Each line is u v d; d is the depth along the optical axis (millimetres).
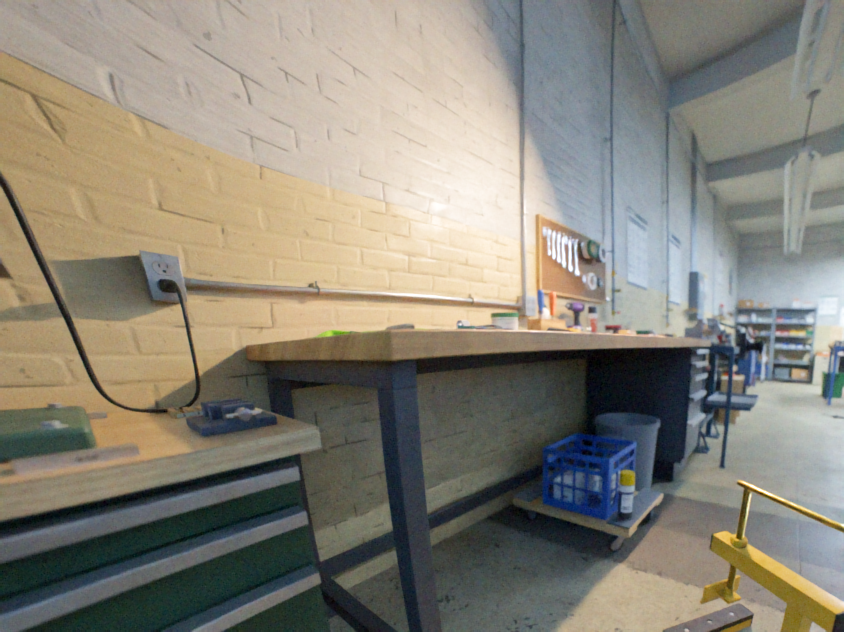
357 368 647
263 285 941
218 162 845
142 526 436
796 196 4633
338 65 1033
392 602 1228
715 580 1311
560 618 1161
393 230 1272
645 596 1252
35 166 675
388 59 1151
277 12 917
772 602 1162
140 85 755
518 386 1987
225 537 487
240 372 944
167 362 815
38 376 688
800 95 3677
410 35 1204
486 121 1545
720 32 2949
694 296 4678
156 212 775
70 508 403
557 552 1564
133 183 749
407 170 1273
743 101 3730
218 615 491
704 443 3178
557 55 1903
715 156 4877
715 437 3332
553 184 2022
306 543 617
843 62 2495
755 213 6570
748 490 883
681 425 2215
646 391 2310
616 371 2405
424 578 687
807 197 4568
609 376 2441
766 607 1141
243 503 528
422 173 1327
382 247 1249
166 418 677
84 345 720
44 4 688
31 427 440
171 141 785
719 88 3175
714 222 5807
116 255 739
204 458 455
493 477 1908
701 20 2844
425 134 1307
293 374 838
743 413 4496
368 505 1337
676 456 2266
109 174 728
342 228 1120
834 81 3540
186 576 477
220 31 839
